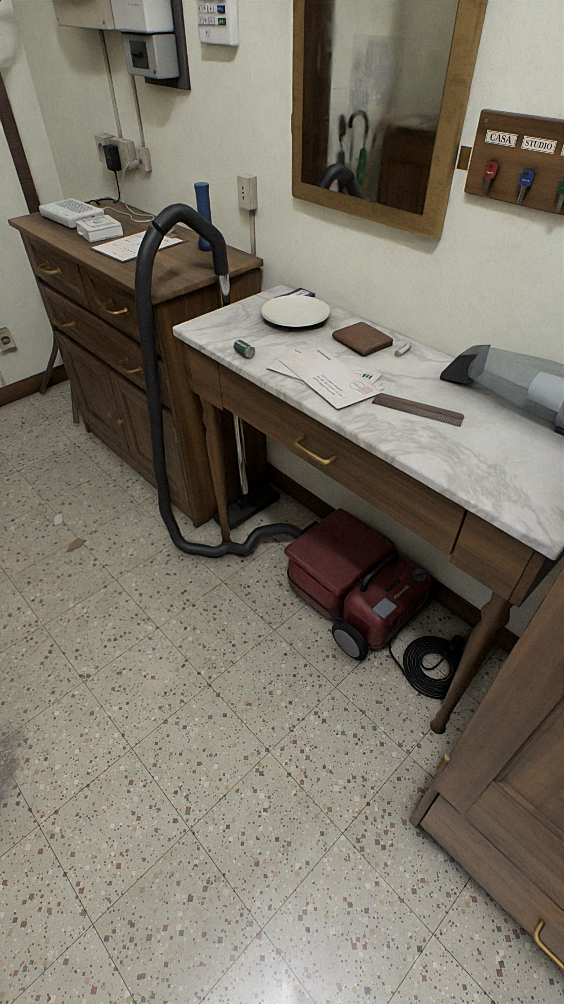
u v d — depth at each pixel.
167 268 1.386
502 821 0.852
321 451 1.087
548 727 0.662
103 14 1.339
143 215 1.697
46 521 1.900
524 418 0.991
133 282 1.321
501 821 0.854
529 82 0.825
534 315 0.998
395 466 0.924
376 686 1.453
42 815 1.229
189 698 1.429
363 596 1.426
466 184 0.957
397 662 1.492
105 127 1.704
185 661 1.507
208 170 1.452
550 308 0.971
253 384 1.148
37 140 1.991
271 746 1.339
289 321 1.266
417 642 1.544
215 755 1.323
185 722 1.383
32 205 1.885
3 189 1.996
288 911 1.101
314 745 1.340
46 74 1.802
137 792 1.263
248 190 1.338
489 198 0.953
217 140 1.372
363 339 1.175
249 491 1.878
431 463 0.899
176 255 1.452
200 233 1.230
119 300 1.442
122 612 1.625
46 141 2.012
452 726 1.374
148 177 1.668
